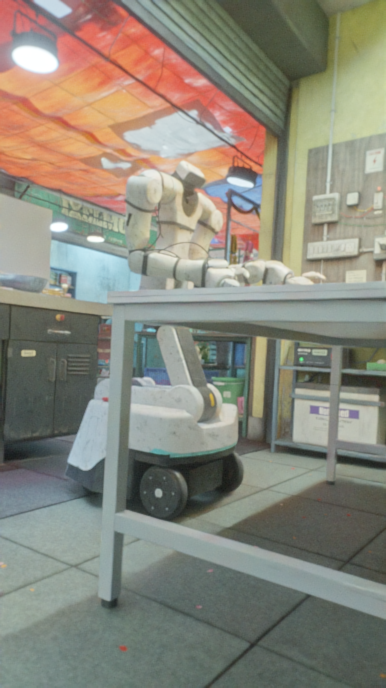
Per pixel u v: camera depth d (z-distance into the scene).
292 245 3.471
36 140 5.160
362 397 2.934
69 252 10.030
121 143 5.048
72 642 1.046
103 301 10.823
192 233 2.112
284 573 0.939
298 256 3.443
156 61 3.751
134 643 1.052
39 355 2.656
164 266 1.901
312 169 3.388
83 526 1.714
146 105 4.341
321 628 1.147
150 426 1.808
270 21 2.888
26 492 2.070
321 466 2.868
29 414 2.623
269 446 3.401
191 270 1.869
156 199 1.880
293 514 1.959
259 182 6.089
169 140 4.858
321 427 3.071
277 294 0.946
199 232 2.239
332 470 2.445
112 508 1.180
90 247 8.950
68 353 2.811
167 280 1.994
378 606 0.846
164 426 1.773
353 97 3.253
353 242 3.175
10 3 3.180
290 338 1.951
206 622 1.150
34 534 1.623
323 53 3.289
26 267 3.552
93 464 1.951
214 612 1.191
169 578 1.355
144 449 1.813
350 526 1.857
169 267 1.895
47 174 6.460
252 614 1.191
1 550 1.488
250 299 0.978
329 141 3.337
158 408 1.924
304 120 3.442
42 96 4.217
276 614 1.197
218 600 1.249
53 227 7.191
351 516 1.976
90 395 2.956
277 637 1.101
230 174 4.396
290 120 3.496
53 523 1.730
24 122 4.708
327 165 3.328
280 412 3.498
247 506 2.030
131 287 11.401
